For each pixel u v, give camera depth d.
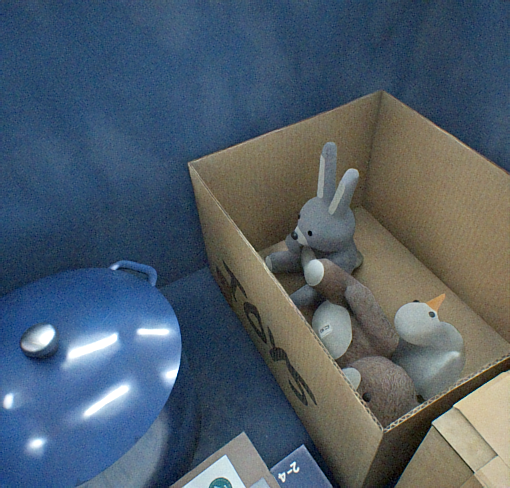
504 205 0.569
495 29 0.595
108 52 0.509
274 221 0.765
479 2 0.594
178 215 0.699
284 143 0.655
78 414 0.413
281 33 0.598
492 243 0.611
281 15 0.583
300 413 0.586
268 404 0.628
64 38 0.485
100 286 0.511
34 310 0.485
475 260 0.651
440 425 0.305
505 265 0.607
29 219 0.578
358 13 0.650
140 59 0.528
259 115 0.657
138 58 0.527
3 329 0.472
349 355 0.577
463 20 0.621
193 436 0.562
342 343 0.580
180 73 0.562
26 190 0.552
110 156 0.585
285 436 0.599
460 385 0.383
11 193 0.548
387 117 0.695
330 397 0.441
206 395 0.641
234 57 0.588
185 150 0.625
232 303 0.708
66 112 0.524
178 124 0.597
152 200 0.662
